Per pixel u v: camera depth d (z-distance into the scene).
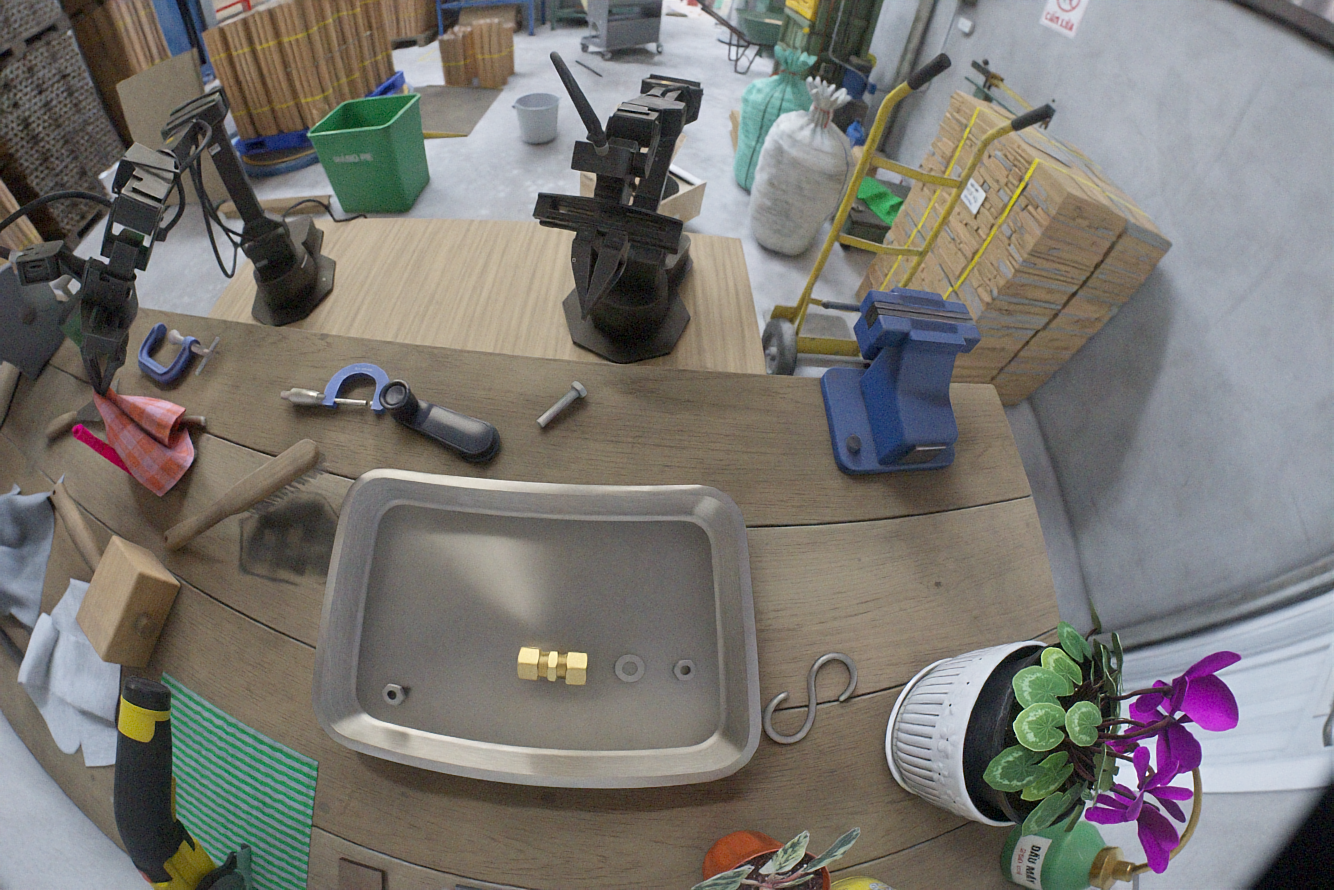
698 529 0.365
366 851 0.143
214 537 0.298
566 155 2.394
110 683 0.149
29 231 1.336
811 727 0.242
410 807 0.181
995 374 1.235
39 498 0.216
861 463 0.394
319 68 2.055
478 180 2.204
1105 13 0.772
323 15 1.922
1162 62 0.590
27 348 0.297
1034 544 0.326
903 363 0.376
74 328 0.347
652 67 3.567
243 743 0.176
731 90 3.313
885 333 0.370
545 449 0.411
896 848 0.147
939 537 0.349
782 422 0.440
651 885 0.152
